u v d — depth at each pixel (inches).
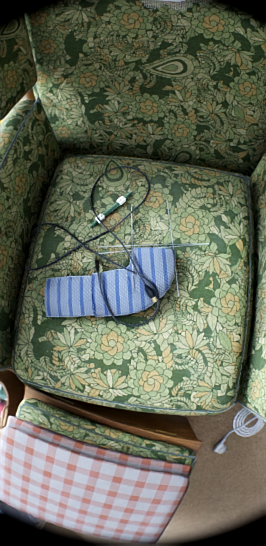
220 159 23.90
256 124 18.58
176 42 12.68
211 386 16.53
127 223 19.59
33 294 18.47
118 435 17.98
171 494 13.23
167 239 19.20
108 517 12.54
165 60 14.48
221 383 16.56
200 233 19.23
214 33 11.16
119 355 17.19
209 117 19.20
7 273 18.16
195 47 12.80
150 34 12.27
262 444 28.89
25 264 19.96
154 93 17.81
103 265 18.81
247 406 17.17
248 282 18.83
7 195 16.42
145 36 12.50
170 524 25.01
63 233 19.55
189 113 19.25
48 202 20.75
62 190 20.61
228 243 19.05
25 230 20.19
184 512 25.84
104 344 17.37
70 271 18.73
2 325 17.96
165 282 17.41
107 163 21.19
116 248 19.12
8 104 13.58
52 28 11.61
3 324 18.11
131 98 18.61
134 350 17.23
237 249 18.94
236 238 19.17
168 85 16.80
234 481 27.25
